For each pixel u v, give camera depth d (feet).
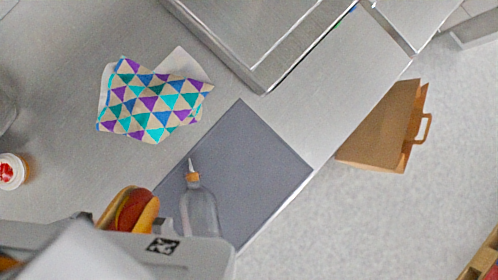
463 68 5.393
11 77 1.801
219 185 1.977
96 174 1.887
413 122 3.888
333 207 5.106
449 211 5.404
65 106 1.854
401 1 2.120
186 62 1.939
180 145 1.949
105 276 0.373
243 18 1.657
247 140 1.994
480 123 5.462
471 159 5.447
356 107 2.086
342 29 2.065
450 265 5.441
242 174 1.994
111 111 1.871
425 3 2.146
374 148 4.122
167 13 1.921
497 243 5.503
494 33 4.525
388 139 3.918
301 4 1.695
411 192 5.287
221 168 1.977
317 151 2.057
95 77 1.874
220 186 1.978
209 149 1.966
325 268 5.114
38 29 1.817
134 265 0.413
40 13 1.815
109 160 1.896
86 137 1.875
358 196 5.158
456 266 5.461
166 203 1.939
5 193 1.810
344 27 2.067
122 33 1.889
